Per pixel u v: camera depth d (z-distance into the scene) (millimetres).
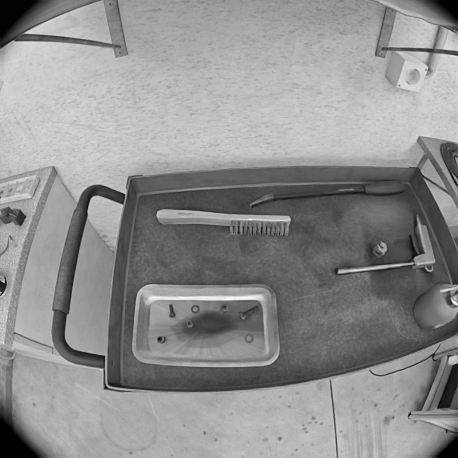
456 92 426
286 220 529
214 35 365
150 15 315
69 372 1023
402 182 626
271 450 868
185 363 380
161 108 482
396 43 357
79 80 390
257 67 425
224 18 338
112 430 885
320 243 529
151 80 425
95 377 1028
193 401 1003
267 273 495
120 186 657
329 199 591
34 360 1025
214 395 1022
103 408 944
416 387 965
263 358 397
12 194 493
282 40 378
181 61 401
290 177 599
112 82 412
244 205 580
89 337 668
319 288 477
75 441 813
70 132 487
